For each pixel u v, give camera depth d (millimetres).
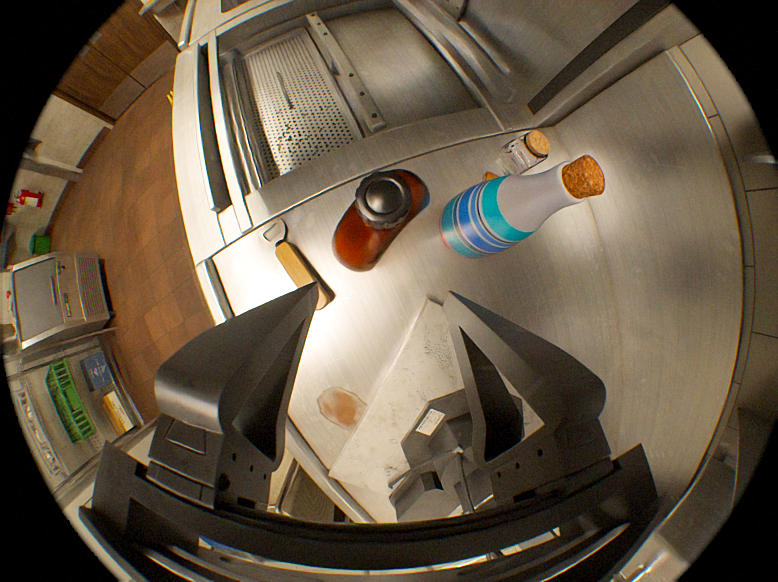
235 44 330
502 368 72
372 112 372
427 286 355
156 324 1122
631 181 251
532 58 246
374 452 353
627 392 396
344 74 359
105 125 756
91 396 763
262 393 74
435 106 441
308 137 432
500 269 363
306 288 97
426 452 351
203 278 304
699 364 184
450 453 279
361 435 348
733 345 109
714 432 120
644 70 110
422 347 344
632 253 309
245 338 57
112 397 862
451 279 357
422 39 419
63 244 872
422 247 350
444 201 347
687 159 129
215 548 545
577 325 385
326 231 337
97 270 904
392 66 423
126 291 1072
